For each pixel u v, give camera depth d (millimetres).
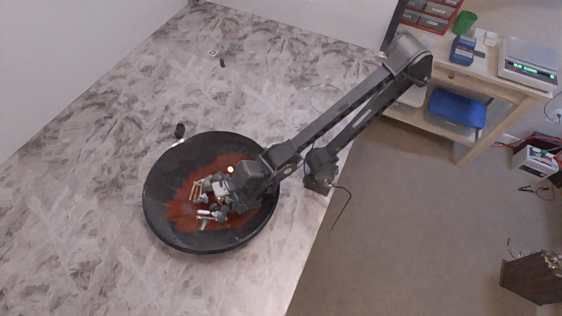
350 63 1377
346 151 1095
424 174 1945
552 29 1466
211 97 1227
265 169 740
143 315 776
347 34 1433
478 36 1542
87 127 1121
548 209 1826
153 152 1066
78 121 1136
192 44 1420
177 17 1545
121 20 1262
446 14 1507
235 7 1595
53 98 1109
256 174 722
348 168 1953
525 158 1869
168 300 799
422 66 619
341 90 1266
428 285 1557
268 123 1158
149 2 1367
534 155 1870
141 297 800
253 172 717
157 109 1182
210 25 1512
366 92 655
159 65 1329
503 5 1488
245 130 1136
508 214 1800
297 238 907
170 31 1474
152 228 784
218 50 1400
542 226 1761
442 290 1544
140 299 797
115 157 1050
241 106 1204
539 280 1346
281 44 1440
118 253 864
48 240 877
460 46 1464
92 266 840
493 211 1809
